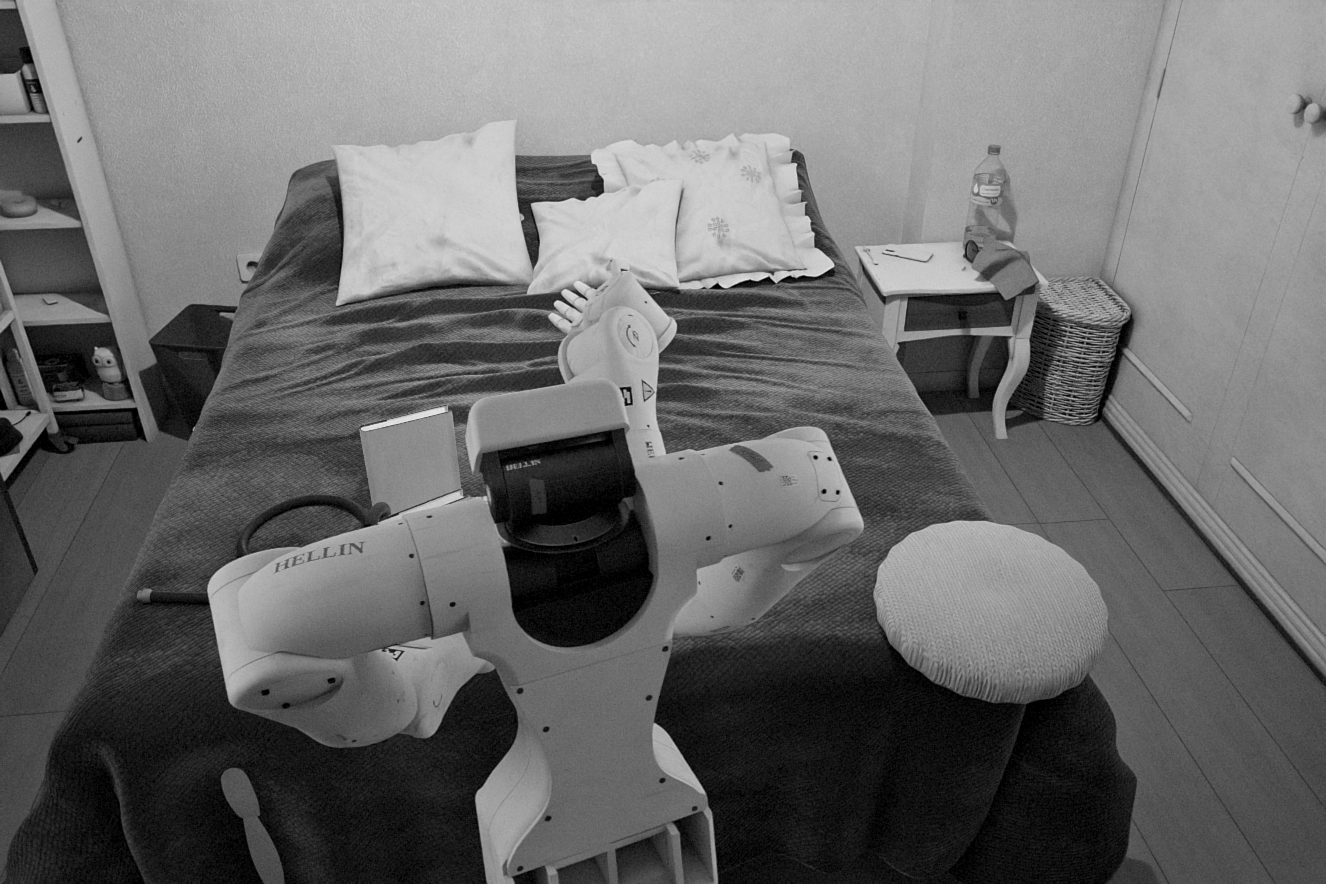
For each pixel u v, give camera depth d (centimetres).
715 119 318.3
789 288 280.1
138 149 304.7
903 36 311.8
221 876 175.4
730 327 261.0
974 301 307.2
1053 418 341.3
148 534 199.6
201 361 310.4
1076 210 329.0
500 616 88.1
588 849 101.7
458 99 307.2
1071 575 173.3
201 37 291.3
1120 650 258.6
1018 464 322.5
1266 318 264.0
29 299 317.6
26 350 306.4
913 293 302.4
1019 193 324.0
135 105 298.5
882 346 254.4
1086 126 315.3
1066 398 336.1
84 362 333.2
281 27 292.2
